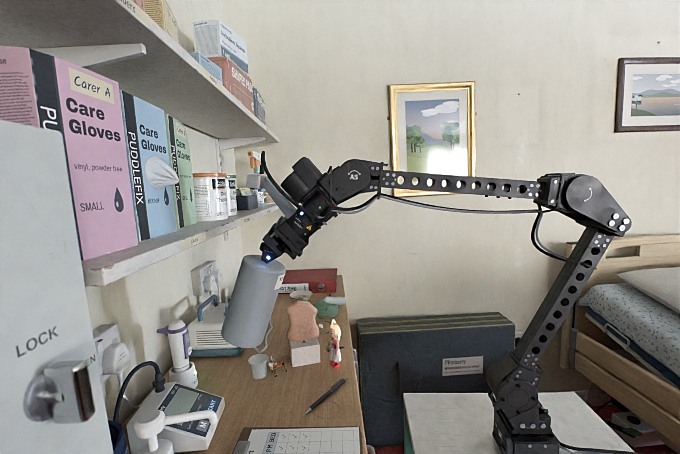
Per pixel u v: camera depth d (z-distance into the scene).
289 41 1.473
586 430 0.689
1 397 0.178
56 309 0.219
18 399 0.188
